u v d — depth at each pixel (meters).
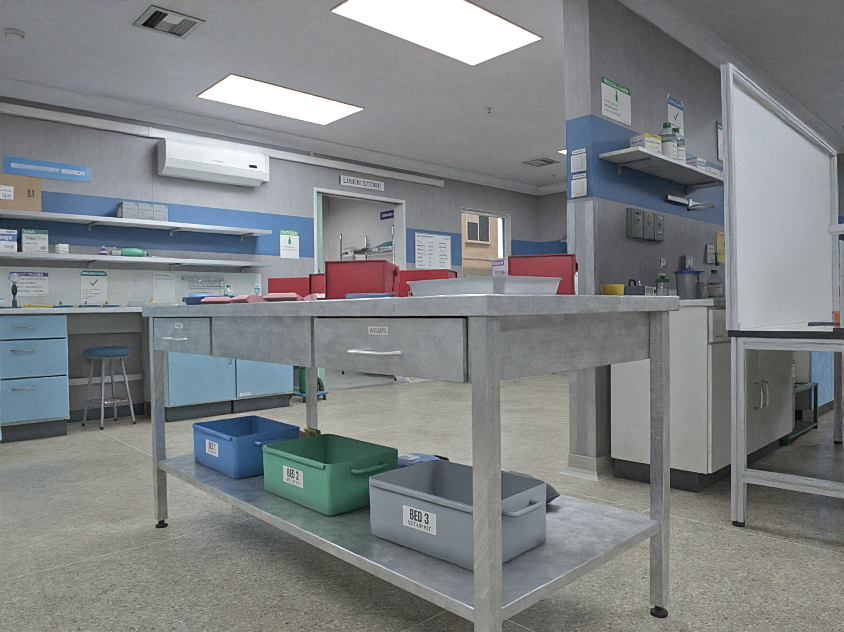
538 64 4.363
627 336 1.575
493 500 1.147
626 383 2.976
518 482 1.579
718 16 3.614
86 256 4.583
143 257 4.877
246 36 3.829
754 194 2.568
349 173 6.625
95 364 4.875
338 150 6.489
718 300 2.701
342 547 1.501
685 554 2.067
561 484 2.943
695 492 2.754
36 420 4.094
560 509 1.761
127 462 3.468
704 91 3.996
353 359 1.427
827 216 3.561
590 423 3.055
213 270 5.569
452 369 1.195
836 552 2.032
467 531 1.354
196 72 4.390
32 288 4.556
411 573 1.346
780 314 2.835
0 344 3.934
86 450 3.774
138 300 5.105
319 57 4.186
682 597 1.757
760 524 2.327
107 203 4.938
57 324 4.171
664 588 1.643
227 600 1.787
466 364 1.181
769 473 2.242
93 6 3.370
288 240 6.102
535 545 1.479
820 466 3.131
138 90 4.709
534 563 1.388
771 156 2.753
